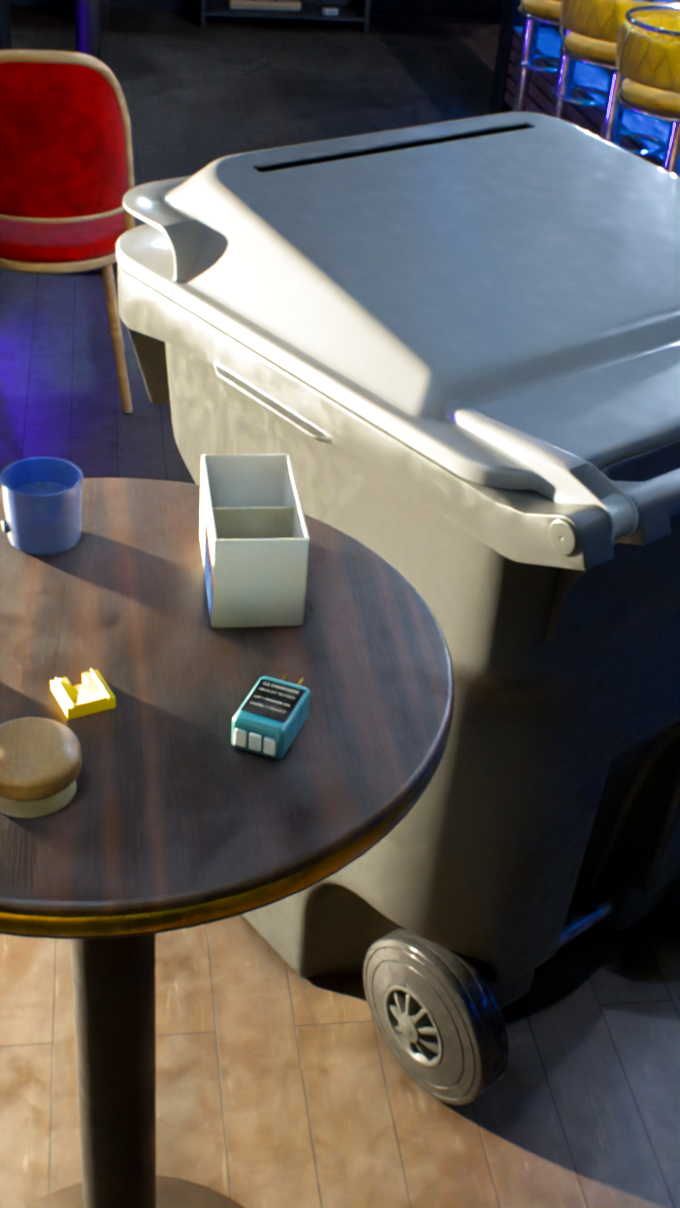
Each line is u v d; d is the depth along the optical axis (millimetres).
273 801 939
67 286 4420
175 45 7268
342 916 2071
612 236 1725
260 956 2179
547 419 1408
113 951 1207
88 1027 1271
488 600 1443
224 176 1689
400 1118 1951
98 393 3797
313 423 1503
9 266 3427
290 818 926
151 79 6651
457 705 1586
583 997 2153
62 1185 1832
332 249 1581
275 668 1063
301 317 1525
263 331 1545
